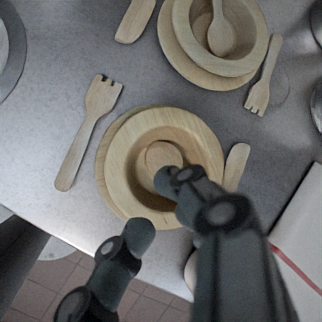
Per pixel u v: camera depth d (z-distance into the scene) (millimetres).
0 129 186
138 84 220
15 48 183
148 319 1193
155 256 234
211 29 209
